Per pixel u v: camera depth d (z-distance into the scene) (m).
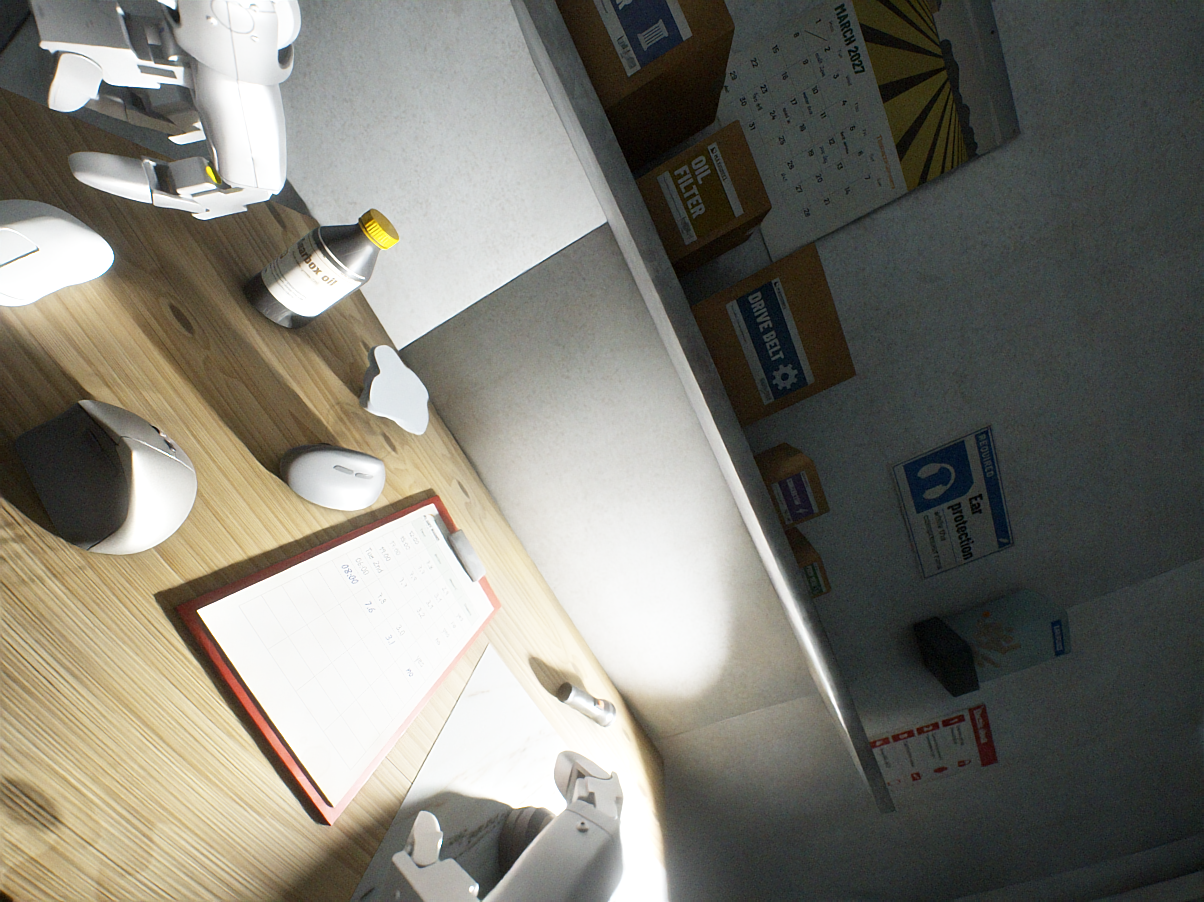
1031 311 0.567
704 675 0.834
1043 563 0.698
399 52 0.518
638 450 0.681
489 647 0.533
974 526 0.679
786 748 0.892
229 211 0.244
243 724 0.260
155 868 0.194
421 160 0.560
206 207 0.235
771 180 0.536
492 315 0.624
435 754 0.385
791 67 0.492
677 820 1.005
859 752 0.588
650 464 0.687
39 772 0.175
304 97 0.542
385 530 0.450
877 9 0.466
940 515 0.677
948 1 0.457
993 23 0.460
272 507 0.346
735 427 0.437
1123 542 0.674
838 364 0.488
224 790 0.235
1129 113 0.480
